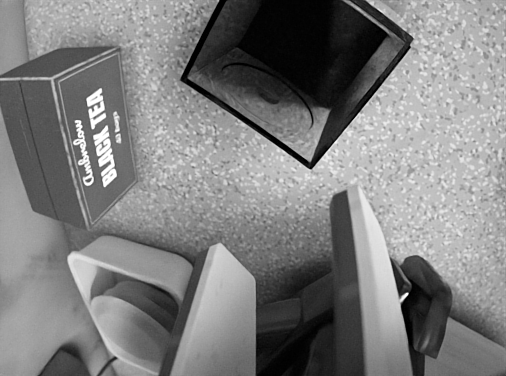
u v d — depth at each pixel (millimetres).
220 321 94
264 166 276
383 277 73
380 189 247
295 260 317
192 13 227
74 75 225
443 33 170
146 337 363
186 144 293
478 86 177
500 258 230
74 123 239
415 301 180
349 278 67
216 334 90
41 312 435
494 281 242
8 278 366
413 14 172
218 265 104
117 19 249
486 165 200
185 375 75
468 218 227
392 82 202
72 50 266
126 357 483
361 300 62
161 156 310
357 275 67
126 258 363
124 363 625
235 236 329
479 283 250
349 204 84
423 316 171
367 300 61
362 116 223
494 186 205
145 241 385
